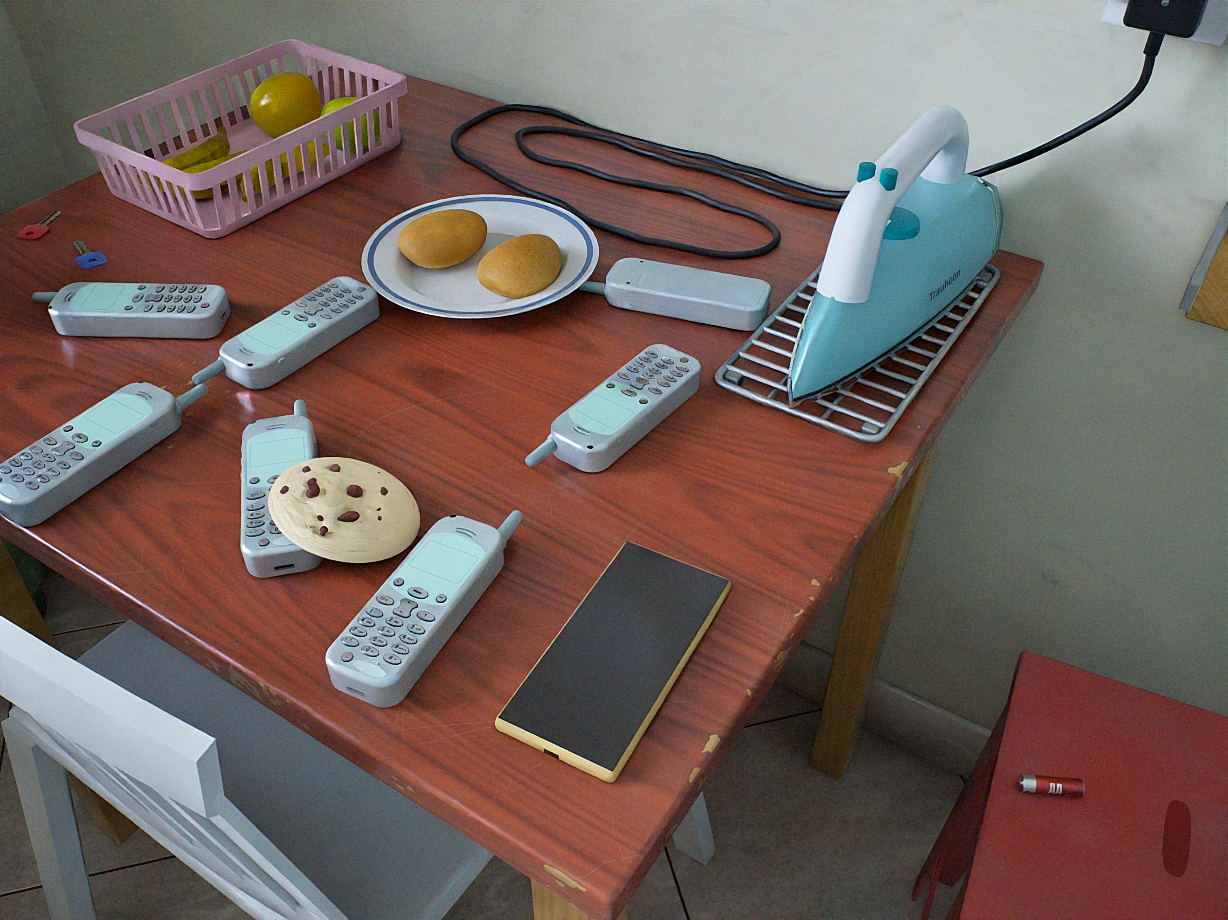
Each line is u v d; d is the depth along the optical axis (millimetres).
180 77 1522
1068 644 1212
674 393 778
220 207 949
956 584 1254
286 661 620
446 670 616
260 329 824
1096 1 836
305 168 1012
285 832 888
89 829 1356
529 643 631
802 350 770
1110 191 910
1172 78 837
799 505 720
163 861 1325
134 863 1323
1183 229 895
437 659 622
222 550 685
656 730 588
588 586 665
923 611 1308
